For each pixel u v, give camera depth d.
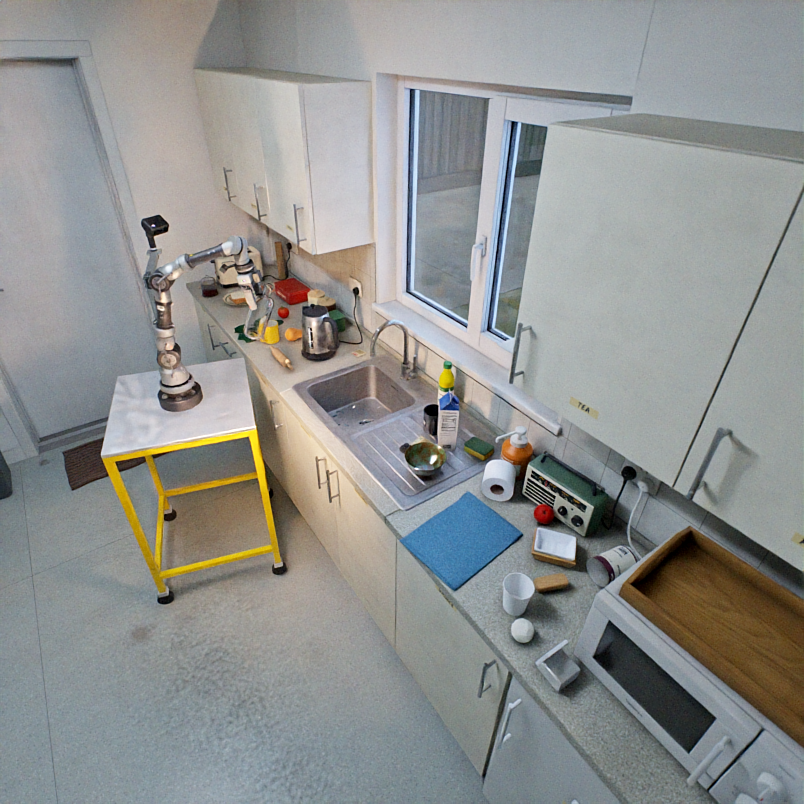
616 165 0.936
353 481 1.783
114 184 2.771
